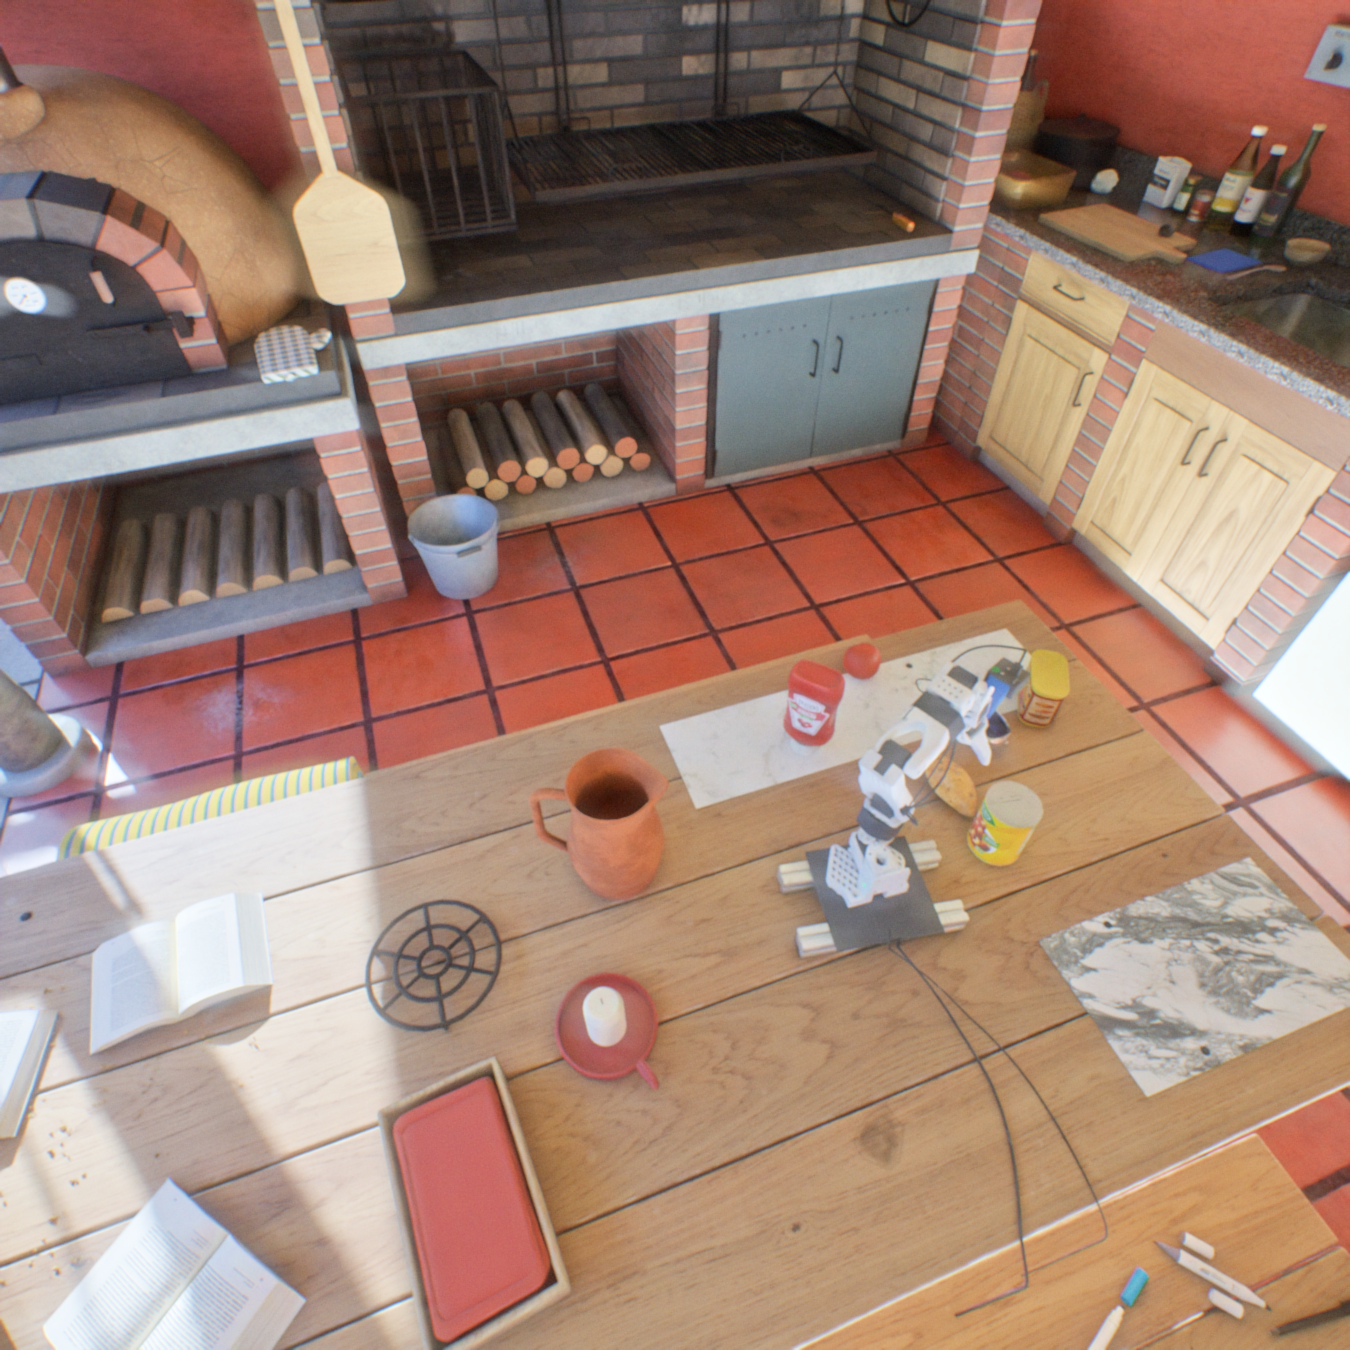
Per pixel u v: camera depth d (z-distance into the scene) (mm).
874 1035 993
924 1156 901
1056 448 2785
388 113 2584
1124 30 2836
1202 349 2188
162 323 1880
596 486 3062
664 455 3122
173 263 1833
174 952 1065
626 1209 870
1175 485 2373
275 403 2023
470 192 2559
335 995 1037
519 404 3242
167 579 2659
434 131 2658
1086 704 1359
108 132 1884
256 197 2172
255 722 2340
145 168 1912
